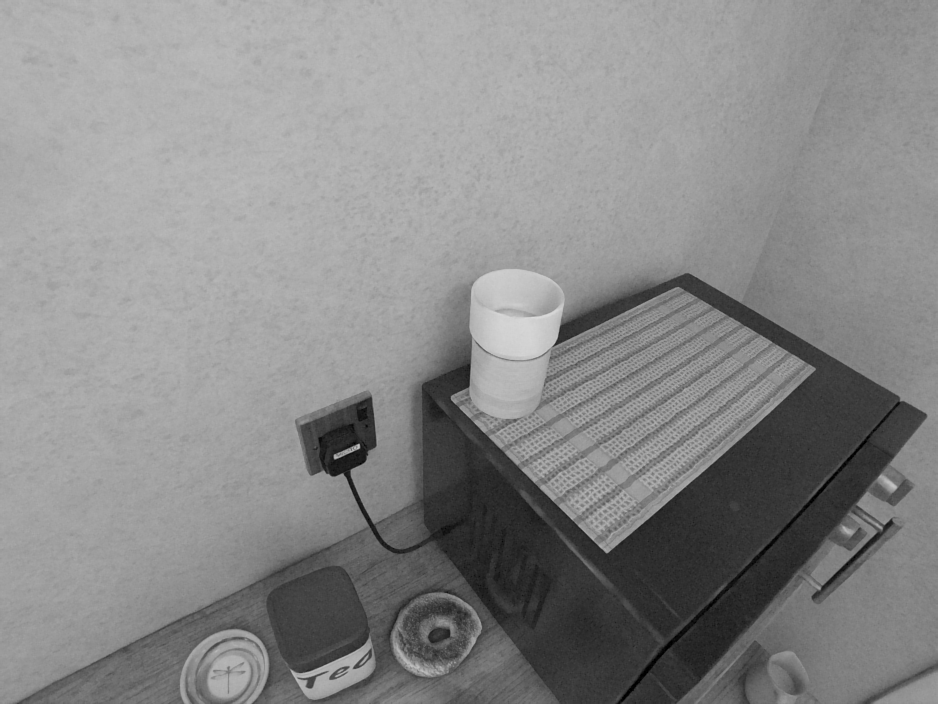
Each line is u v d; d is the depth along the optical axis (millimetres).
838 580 537
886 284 825
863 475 460
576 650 449
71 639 505
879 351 868
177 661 547
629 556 391
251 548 595
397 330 544
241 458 513
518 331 425
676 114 614
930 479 858
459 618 587
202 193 357
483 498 505
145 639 563
